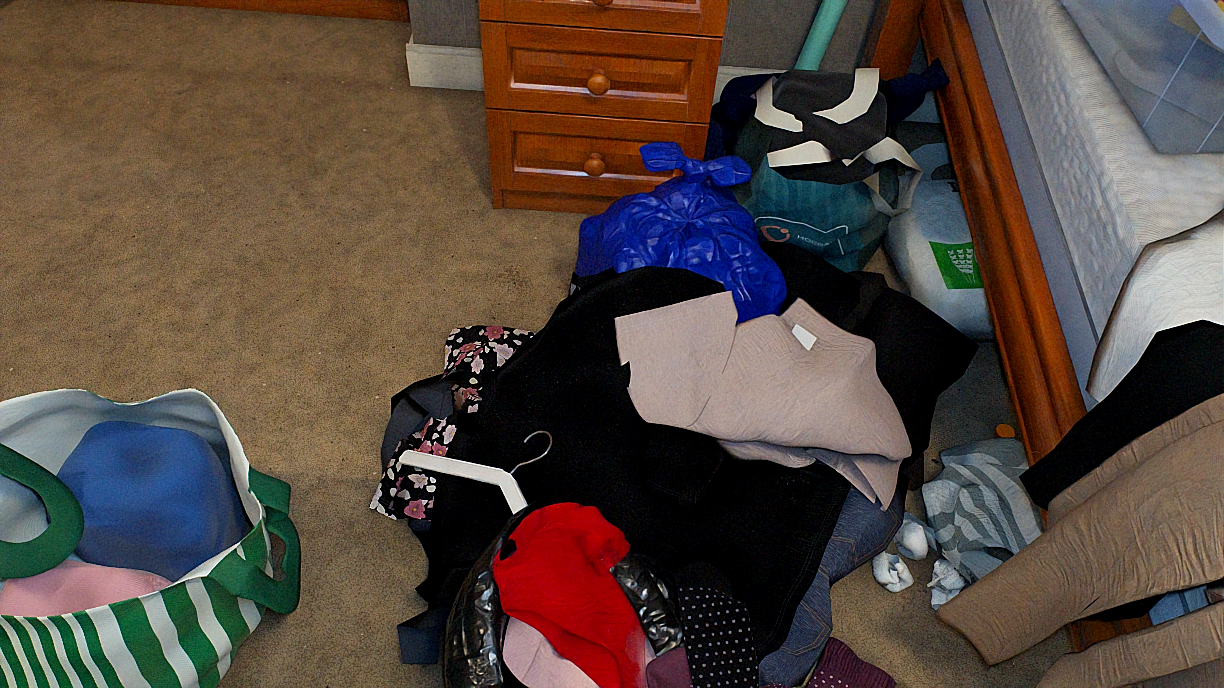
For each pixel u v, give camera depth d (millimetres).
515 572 1099
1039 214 1267
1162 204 1054
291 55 2099
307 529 1411
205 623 1138
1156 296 968
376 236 1779
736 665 1133
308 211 1810
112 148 1892
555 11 1471
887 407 1350
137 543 1199
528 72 1564
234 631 1179
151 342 1606
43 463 1242
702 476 1338
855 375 1305
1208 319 939
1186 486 810
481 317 1672
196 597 1093
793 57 1965
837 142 1535
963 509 1386
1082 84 1195
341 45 2129
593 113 1621
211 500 1221
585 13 1471
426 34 1969
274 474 1464
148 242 1744
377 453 1495
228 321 1641
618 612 1137
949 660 1334
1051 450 1124
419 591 1272
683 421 1282
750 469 1365
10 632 997
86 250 1725
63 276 1686
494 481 1289
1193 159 1104
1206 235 1025
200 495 1202
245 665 1286
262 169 1875
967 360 1540
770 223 1609
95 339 1605
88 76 2024
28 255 1712
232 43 2116
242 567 1046
